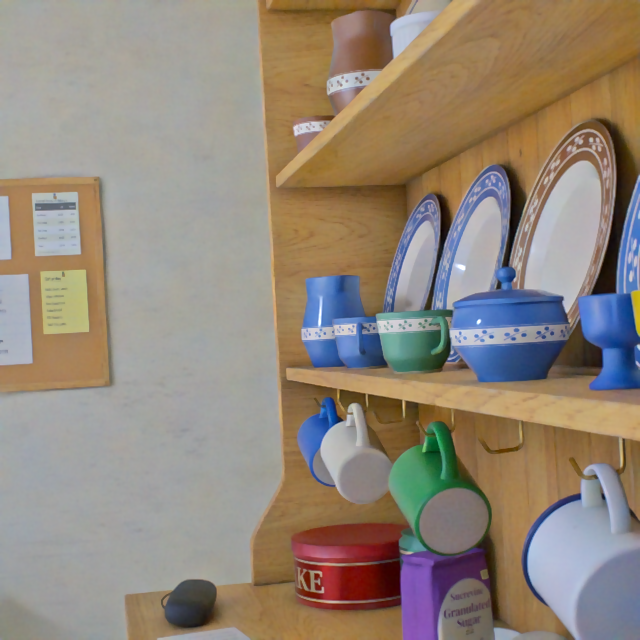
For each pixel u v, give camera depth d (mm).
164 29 2837
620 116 1096
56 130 2785
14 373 2742
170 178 2831
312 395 1831
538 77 1113
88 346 2774
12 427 2750
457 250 1518
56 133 2785
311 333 1686
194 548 2820
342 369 1540
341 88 1405
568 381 905
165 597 1648
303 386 1829
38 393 2762
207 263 2842
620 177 1102
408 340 1243
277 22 1835
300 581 1664
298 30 1841
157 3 2836
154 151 2826
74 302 2767
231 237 2854
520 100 1222
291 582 1819
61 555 2763
